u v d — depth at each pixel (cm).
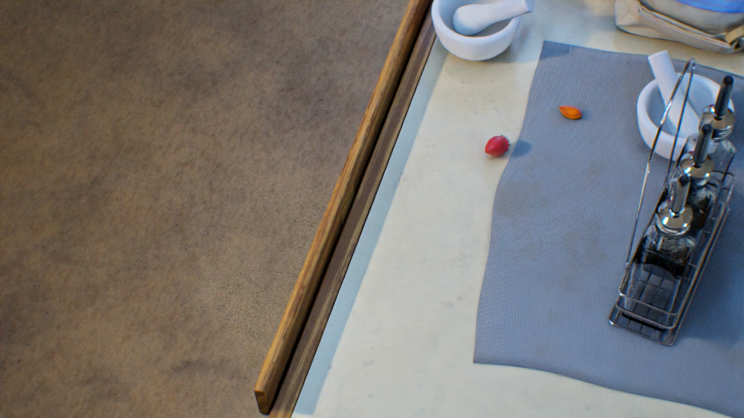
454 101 152.6
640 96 145.0
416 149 149.1
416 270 140.4
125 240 234.7
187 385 218.6
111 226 236.5
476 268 140.2
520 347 134.6
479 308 137.4
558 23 158.3
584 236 141.6
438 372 133.7
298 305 134.8
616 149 147.7
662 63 144.0
